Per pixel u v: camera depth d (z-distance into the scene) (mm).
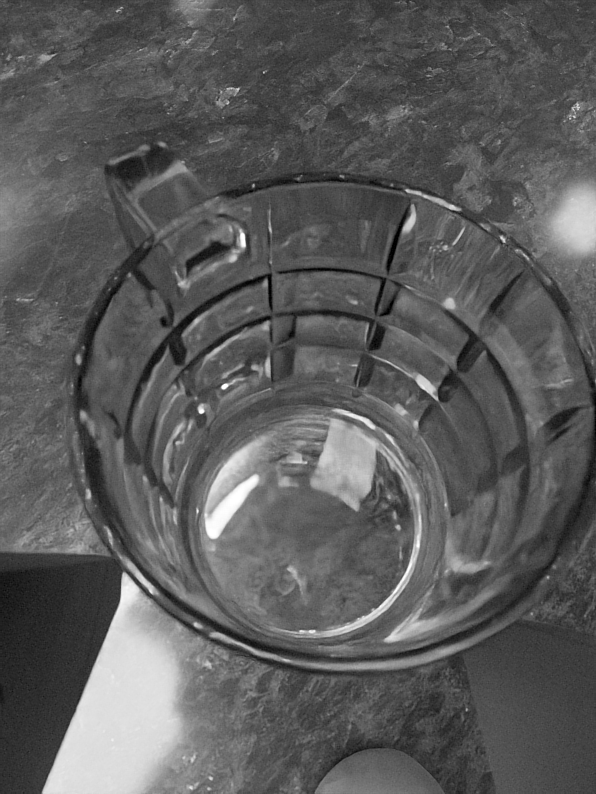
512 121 496
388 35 517
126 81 474
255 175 455
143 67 481
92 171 443
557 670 93
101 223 429
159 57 486
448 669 349
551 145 491
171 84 477
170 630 343
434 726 338
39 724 88
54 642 89
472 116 494
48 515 358
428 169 472
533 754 96
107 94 468
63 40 483
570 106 508
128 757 320
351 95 490
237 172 454
